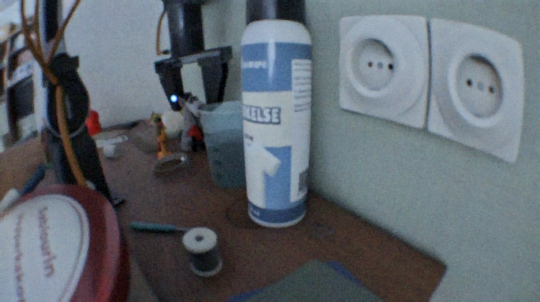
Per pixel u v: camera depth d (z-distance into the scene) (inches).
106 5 18.40
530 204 2.38
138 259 5.94
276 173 7.20
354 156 8.71
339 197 9.82
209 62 12.09
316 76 9.44
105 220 3.54
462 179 5.01
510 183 3.30
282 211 7.71
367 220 8.66
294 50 6.02
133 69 24.26
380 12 6.08
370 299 4.62
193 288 5.25
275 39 5.82
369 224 7.78
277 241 7.27
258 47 6.00
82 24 17.18
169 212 8.61
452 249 5.30
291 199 7.64
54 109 5.31
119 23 20.77
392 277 5.25
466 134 4.10
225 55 12.01
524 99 2.45
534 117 2.17
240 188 10.58
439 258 5.77
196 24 11.75
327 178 10.24
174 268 5.87
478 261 4.19
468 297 4.17
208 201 9.51
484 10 2.73
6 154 31.13
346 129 8.78
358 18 6.22
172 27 11.37
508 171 3.38
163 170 11.33
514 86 2.34
